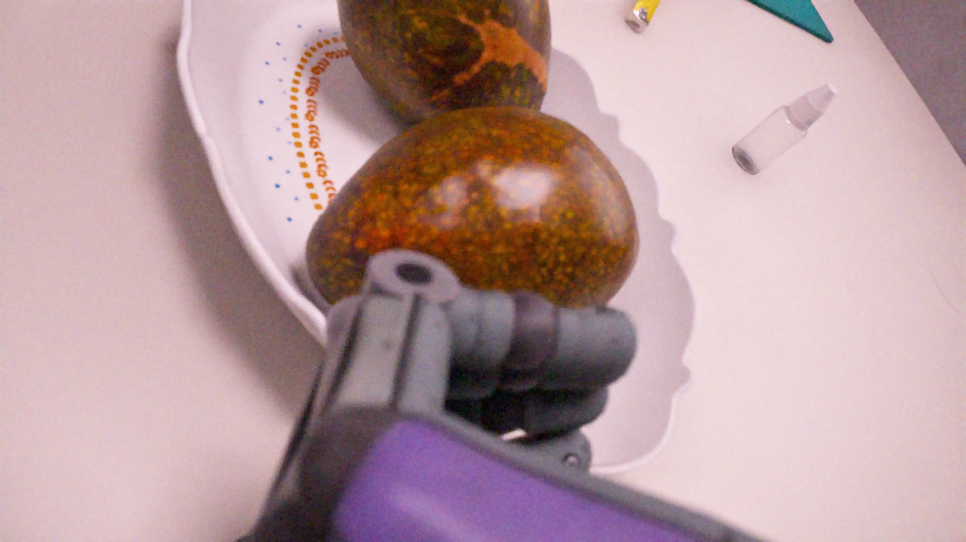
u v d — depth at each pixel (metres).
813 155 0.481
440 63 0.230
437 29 0.222
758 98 0.480
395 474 0.069
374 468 0.070
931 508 0.348
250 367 0.205
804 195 0.442
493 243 0.182
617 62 0.402
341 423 0.076
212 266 0.215
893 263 0.465
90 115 0.217
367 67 0.242
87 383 0.179
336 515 0.071
